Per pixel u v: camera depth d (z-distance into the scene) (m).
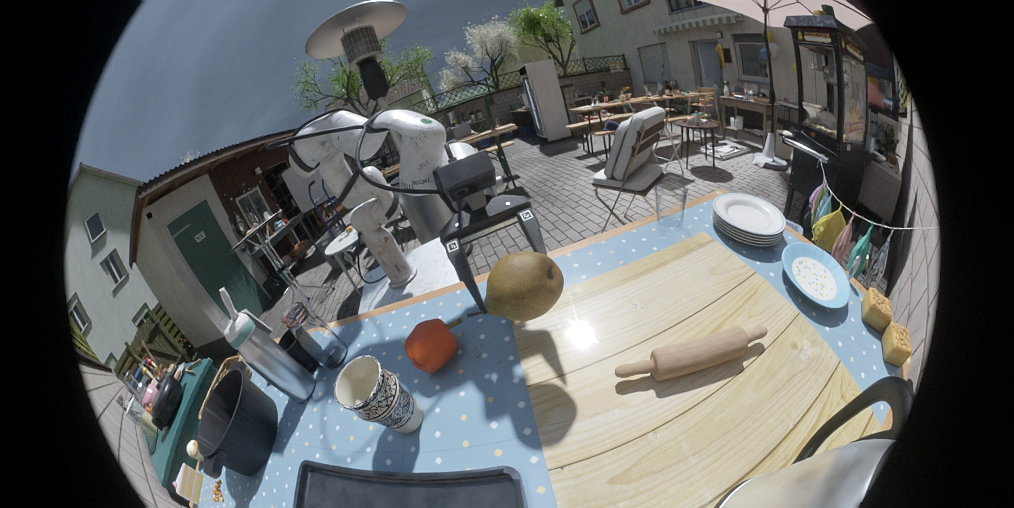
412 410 0.284
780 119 2.324
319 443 0.272
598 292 0.405
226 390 0.294
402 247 2.602
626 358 0.291
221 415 0.249
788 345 0.175
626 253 0.464
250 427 0.228
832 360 0.104
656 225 0.503
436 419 0.297
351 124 0.379
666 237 0.460
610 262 0.459
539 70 4.043
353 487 0.207
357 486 0.209
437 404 0.318
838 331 0.119
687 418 0.192
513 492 0.192
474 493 0.198
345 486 0.207
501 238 2.197
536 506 0.172
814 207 0.526
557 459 0.213
